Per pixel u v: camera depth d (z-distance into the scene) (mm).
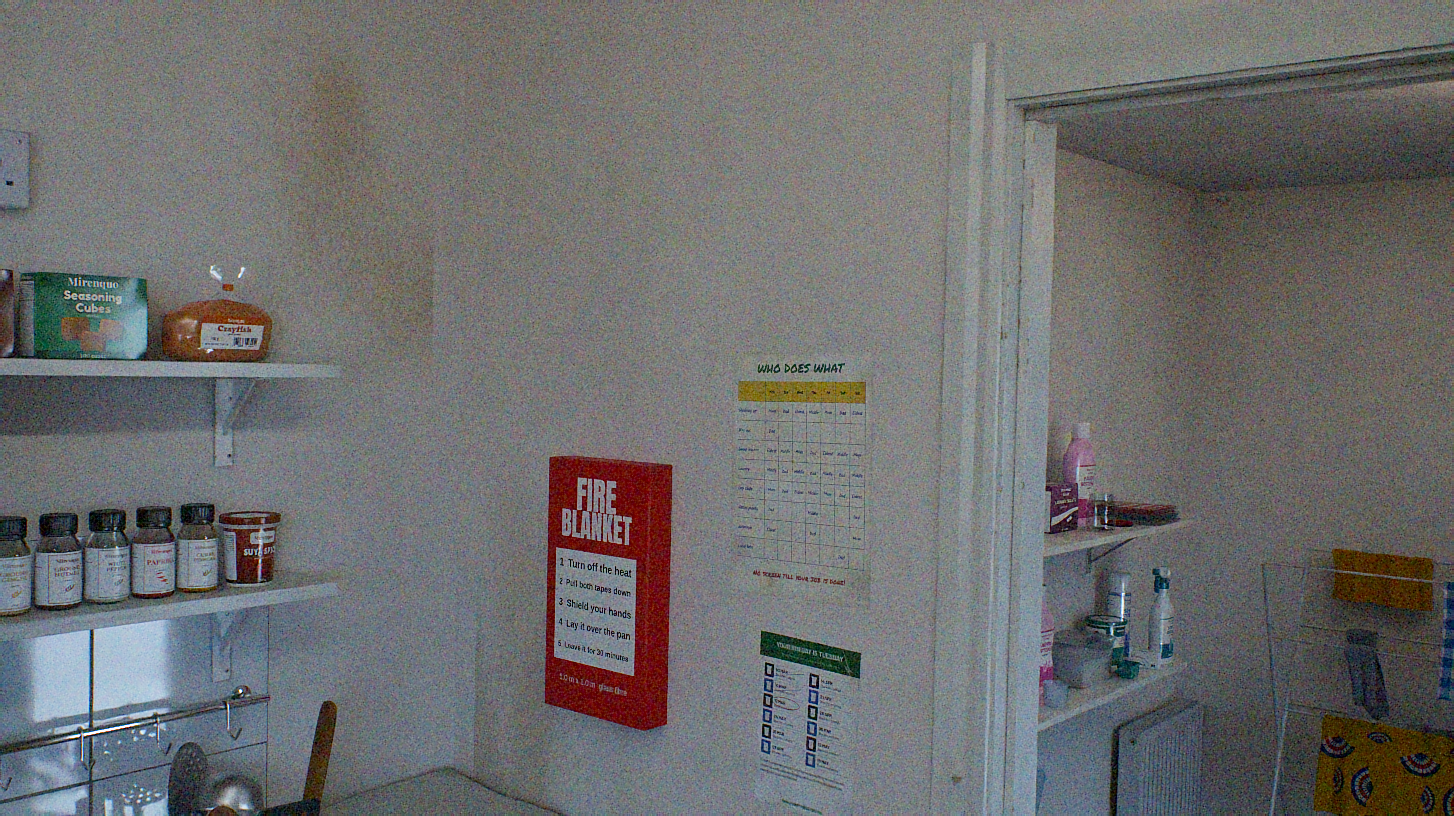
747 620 1590
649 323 1694
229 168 1658
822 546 1514
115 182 1548
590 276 1765
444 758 1957
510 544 1879
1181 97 1260
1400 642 3851
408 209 1869
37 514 1495
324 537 1785
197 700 1651
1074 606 3616
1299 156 3474
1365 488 3910
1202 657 4235
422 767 1927
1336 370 3960
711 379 1625
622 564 1666
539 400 1835
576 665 1725
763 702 1574
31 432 1487
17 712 1485
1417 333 3814
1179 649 4235
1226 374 4176
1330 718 3653
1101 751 3794
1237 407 4155
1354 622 3934
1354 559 3838
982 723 1370
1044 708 3066
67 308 1421
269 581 1619
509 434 1878
